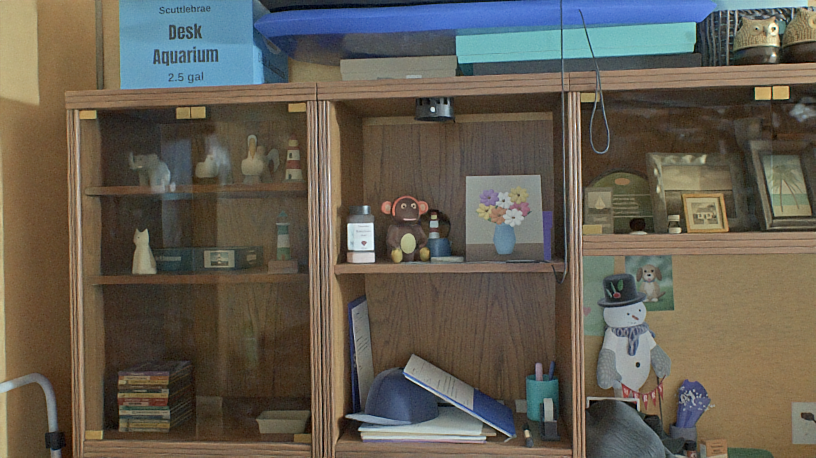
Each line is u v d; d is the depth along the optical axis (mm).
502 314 2053
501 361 2054
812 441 2016
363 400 1902
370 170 2091
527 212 1745
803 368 2023
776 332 2030
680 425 1994
